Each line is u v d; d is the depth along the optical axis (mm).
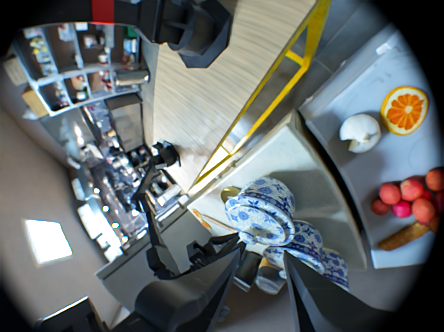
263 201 112
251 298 371
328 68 357
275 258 137
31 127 751
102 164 3069
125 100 2037
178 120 466
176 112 445
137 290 413
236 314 323
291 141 125
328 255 121
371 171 89
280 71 578
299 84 546
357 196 118
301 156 124
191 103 365
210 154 444
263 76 184
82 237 1353
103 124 2236
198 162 530
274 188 134
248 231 126
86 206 1750
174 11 105
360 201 115
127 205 2905
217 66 231
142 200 337
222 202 324
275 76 624
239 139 1186
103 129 2340
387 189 63
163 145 685
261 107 846
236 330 239
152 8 82
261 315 257
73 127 1417
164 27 126
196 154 507
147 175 505
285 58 498
